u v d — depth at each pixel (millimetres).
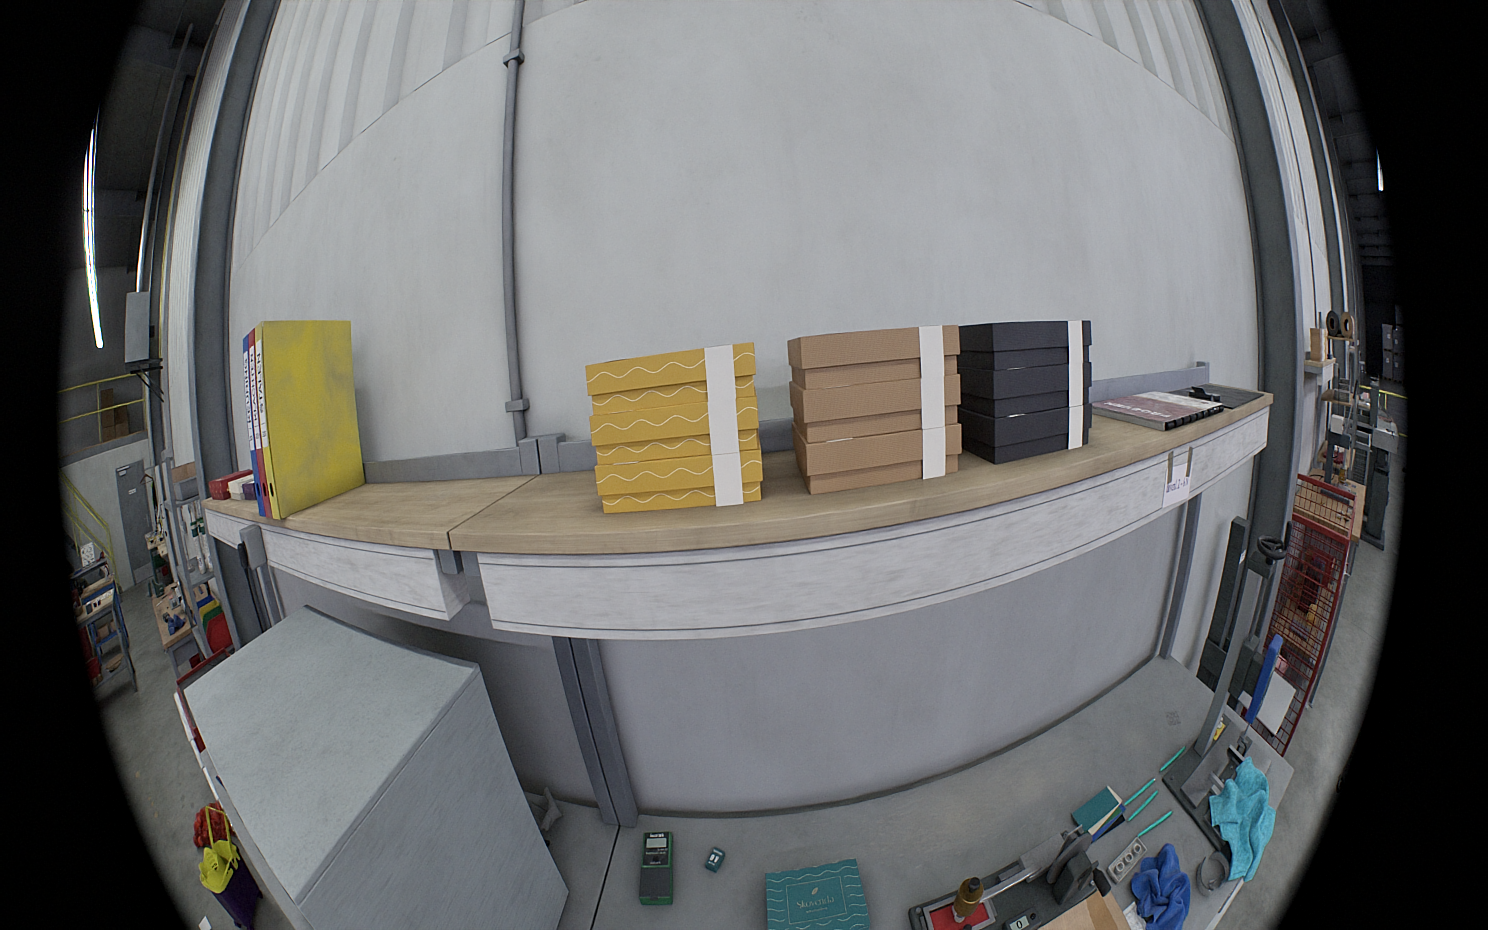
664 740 787
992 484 371
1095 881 264
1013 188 637
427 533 408
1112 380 594
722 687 764
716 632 403
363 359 738
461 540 405
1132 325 642
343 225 707
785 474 517
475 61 656
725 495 434
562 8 674
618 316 701
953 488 380
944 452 419
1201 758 309
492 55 655
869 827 684
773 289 684
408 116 673
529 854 486
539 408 724
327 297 729
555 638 696
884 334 410
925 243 662
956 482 394
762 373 699
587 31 646
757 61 642
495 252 699
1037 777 619
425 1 669
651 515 428
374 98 668
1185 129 547
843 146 652
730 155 664
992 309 666
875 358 413
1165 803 319
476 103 667
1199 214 576
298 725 254
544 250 695
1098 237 630
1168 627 665
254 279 745
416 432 746
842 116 646
